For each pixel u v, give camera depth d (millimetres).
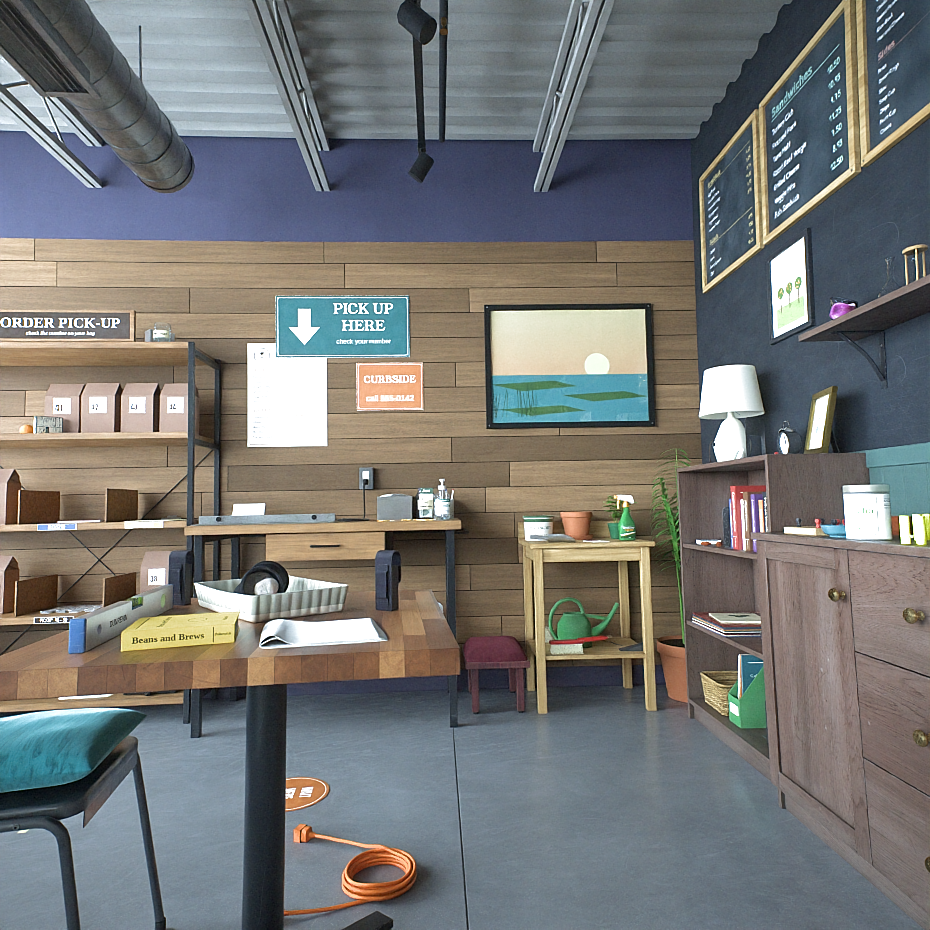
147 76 3034
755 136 2852
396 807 2068
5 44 1948
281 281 3464
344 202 3508
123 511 3173
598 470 3463
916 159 1960
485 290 3506
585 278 3532
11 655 997
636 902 1570
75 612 3028
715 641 2890
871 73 2141
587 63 2547
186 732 2815
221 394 3411
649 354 3491
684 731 2705
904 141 2008
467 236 3523
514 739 2635
